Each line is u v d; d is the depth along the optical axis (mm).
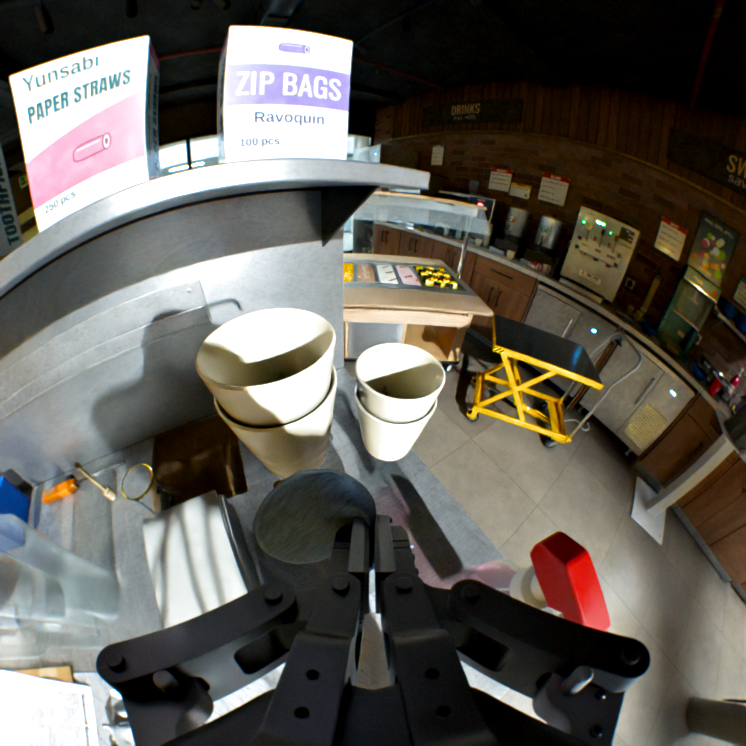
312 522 90
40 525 175
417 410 187
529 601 114
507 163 1870
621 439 1347
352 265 1905
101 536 231
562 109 1005
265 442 122
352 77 1723
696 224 564
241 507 330
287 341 160
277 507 90
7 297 98
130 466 343
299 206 322
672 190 620
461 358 2204
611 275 1264
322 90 143
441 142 2362
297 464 151
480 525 1106
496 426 1614
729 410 521
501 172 1969
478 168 2181
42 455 230
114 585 182
